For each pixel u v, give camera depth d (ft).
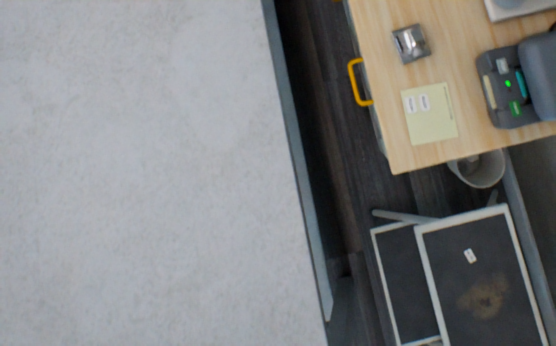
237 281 2.568
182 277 2.578
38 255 2.617
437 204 5.172
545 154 3.843
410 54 2.589
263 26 2.815
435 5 2.655
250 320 2.532
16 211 2.661
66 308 2.565
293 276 2.565
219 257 2.592
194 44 2.806
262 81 2.757
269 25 4.771
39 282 2.592
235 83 2.759
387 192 5.207
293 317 2.529
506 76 2.293
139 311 2.553
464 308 3.582
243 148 2.692
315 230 4.413
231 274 2.575
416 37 2.404
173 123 2.727
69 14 2.858
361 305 5.011
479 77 2.535
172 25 2.830
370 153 5.285
